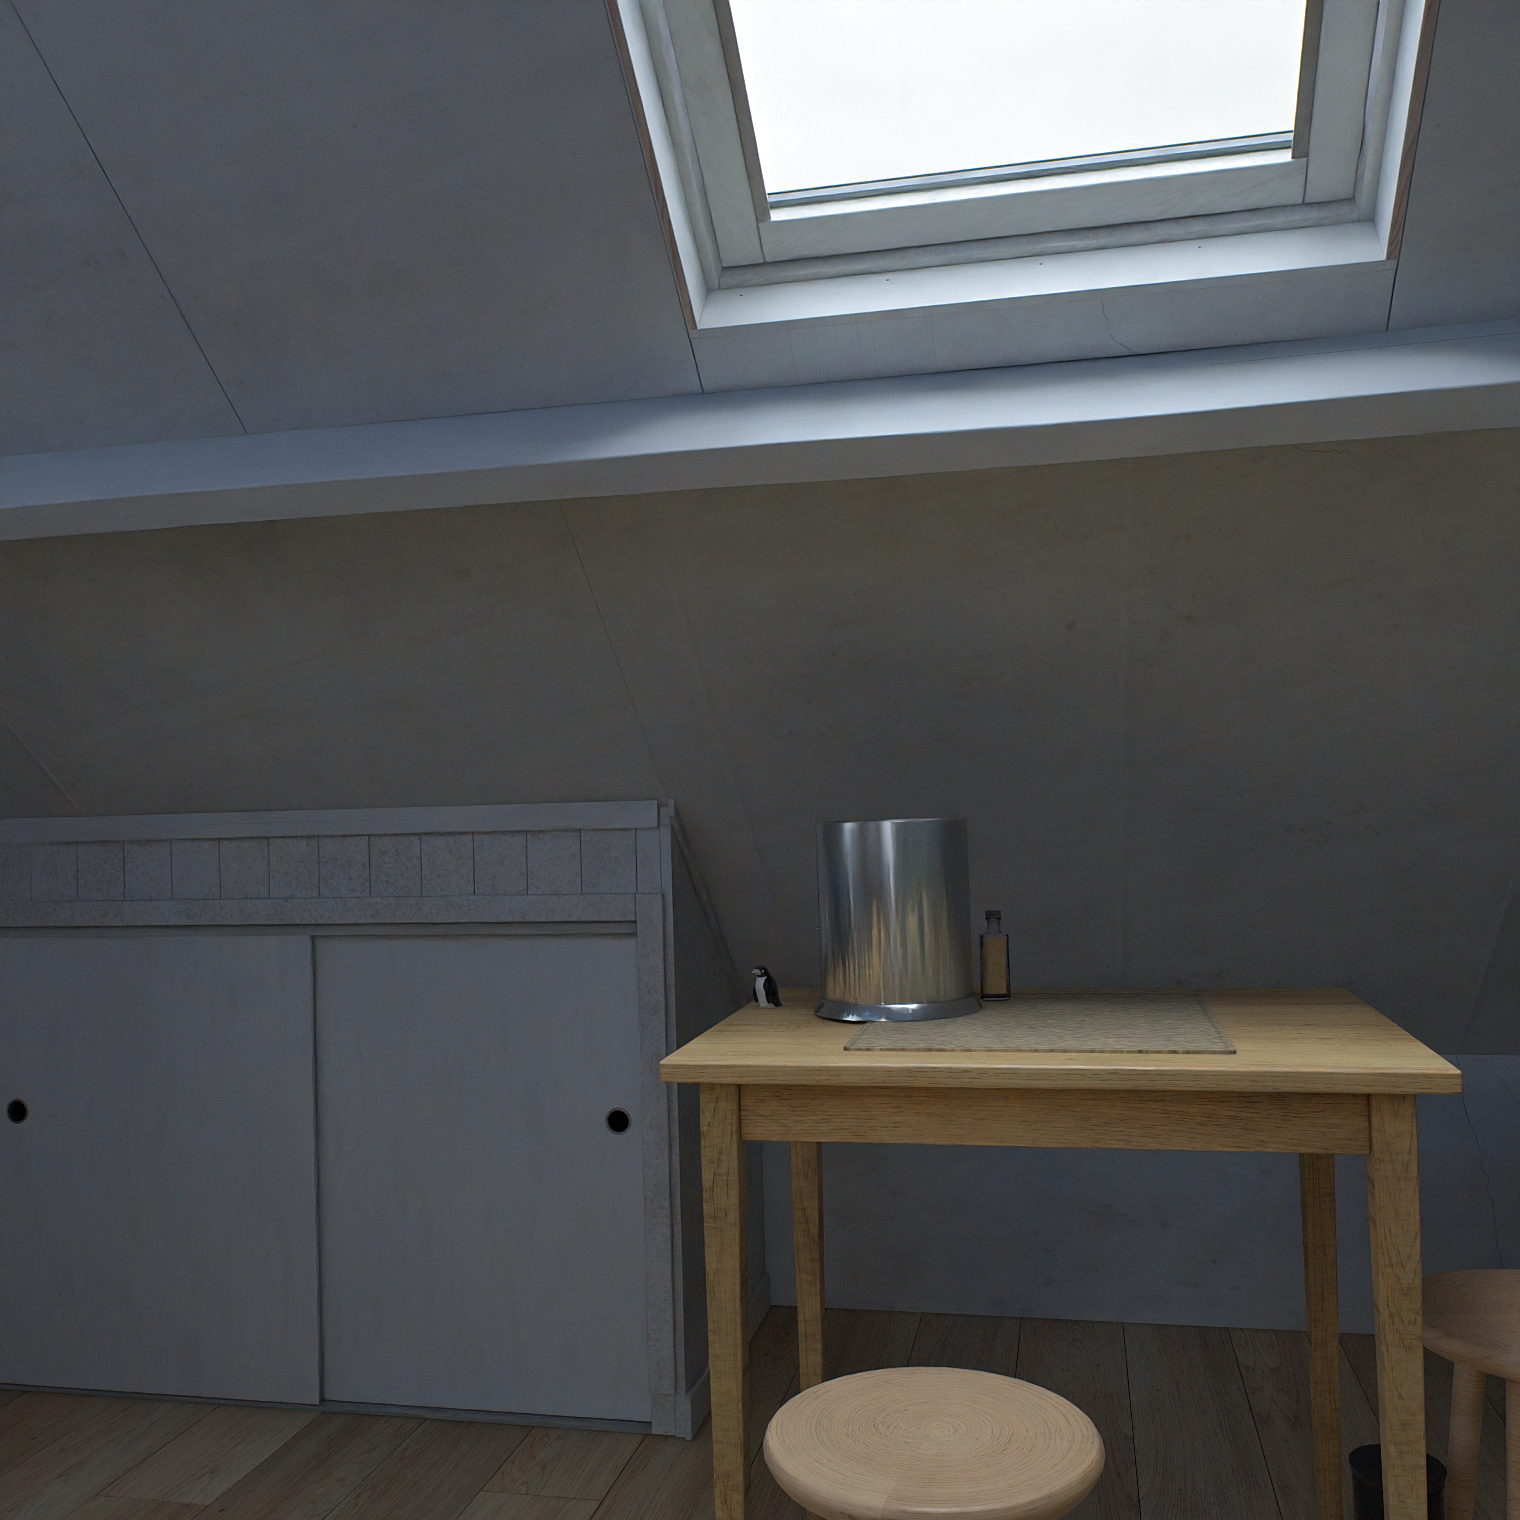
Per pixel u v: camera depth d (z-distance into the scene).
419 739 2.309
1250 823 2.232
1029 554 1.869
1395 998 2.555
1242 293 1.555
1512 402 1.496
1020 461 1.623
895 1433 1.313
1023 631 1.975
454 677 2.184
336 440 1.818
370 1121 2.502
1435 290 1.528
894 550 1.890
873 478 1.804
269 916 2.503
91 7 1.460
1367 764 2.100
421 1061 2.483
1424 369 1.518
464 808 2.427
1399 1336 1.424
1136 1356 2.623
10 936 2.631
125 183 1.608
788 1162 2.941
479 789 2.393
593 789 2.357
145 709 2.330
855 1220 2.910
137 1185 2.574
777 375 1.703
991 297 1.596
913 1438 1.302
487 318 1.689
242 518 1.832
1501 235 1.474
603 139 1.505
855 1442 1.296
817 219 1.652
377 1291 2.494
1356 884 2.319
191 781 2.468
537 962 2.441
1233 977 2.563
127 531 2.025
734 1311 1.568
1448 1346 1.500
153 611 2.147
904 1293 2.886
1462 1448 1.616
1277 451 1.705
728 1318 1.570
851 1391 1.407
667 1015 2.359
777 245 1.683
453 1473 2.237
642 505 1.881
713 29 1.502
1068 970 2.606
